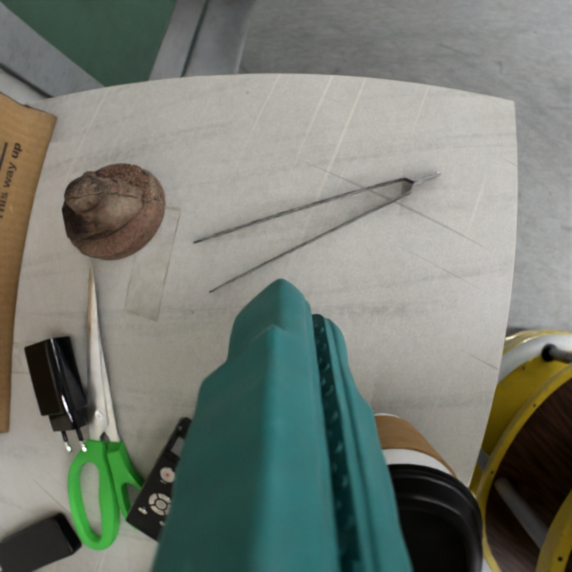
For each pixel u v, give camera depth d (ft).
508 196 0.616
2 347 0.802
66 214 0.670
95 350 0.753
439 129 0.649
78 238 0.709
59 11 1.952
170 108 0.772
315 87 0.705
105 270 0.783
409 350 0.644
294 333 0.264
